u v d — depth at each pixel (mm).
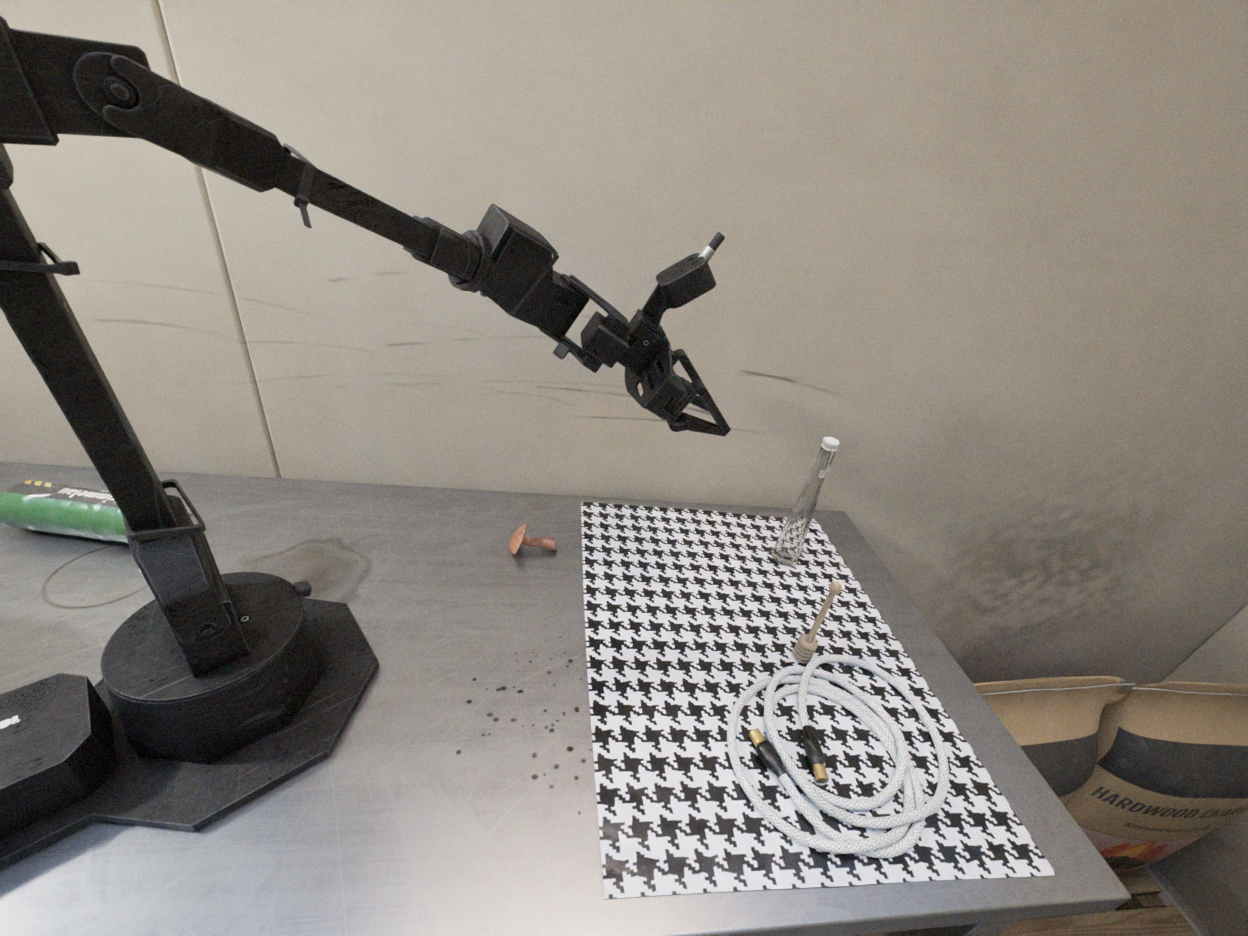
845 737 487
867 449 786
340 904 332
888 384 728
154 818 348
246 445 675
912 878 394
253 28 460
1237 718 913
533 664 505
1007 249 641
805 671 525
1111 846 1009
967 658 1121
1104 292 686
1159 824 953
